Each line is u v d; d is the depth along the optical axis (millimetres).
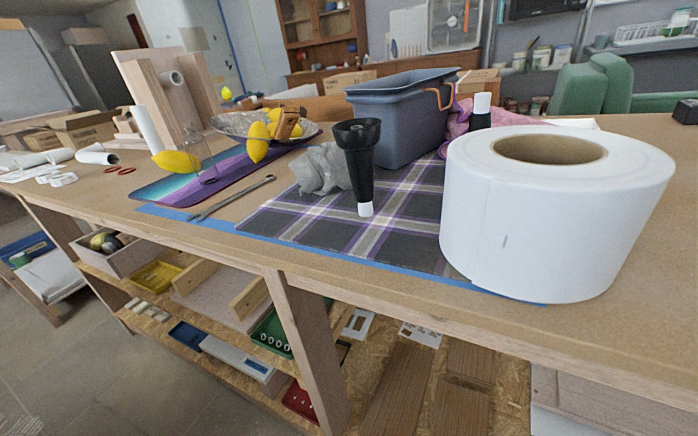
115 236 1097
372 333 1032
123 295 1344
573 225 194
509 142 277
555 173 201
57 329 1526
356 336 1016
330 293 414
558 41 2846
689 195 334
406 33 3388
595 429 705
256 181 577
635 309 222
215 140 960
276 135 603
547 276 220
